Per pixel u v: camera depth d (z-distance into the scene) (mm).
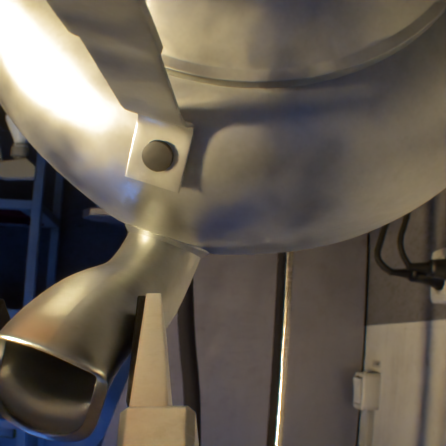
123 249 212
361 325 1318
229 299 1321
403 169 179
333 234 204
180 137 175
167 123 173
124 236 2542
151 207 195
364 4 155
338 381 1307
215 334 1314
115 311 153
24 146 1106
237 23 158
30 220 2141
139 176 183
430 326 971
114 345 145
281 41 159
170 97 138
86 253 2534
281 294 785
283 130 174
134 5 93
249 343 1313
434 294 844
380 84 170
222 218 191
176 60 165
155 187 188
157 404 127
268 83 164
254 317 1318
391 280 1182
